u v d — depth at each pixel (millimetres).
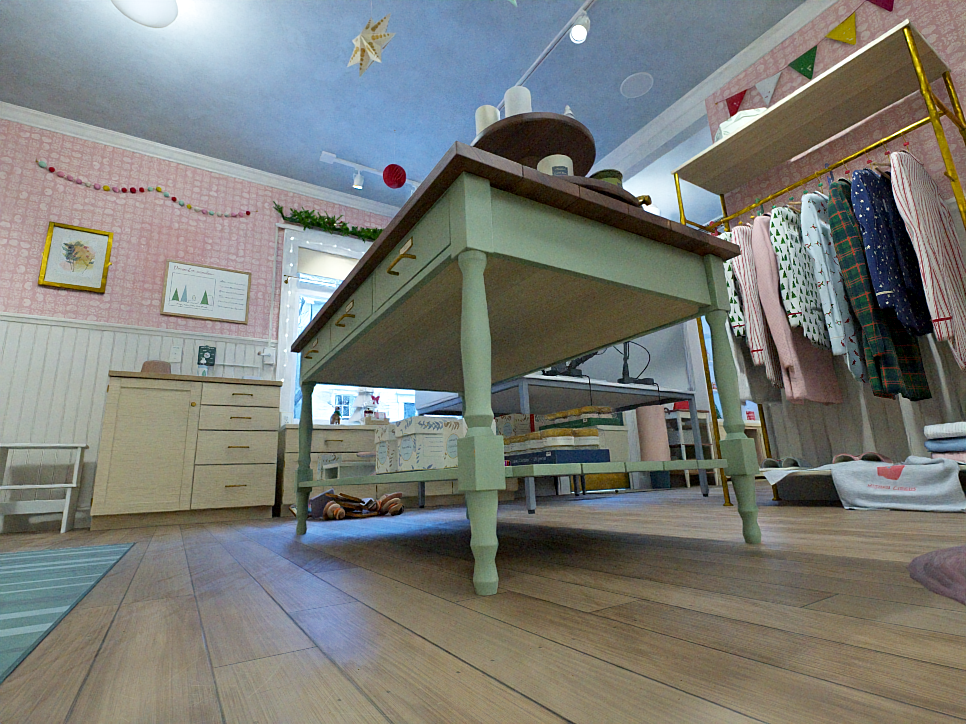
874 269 1937
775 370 2364
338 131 3557
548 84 3216
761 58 2973
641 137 3703
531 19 2752
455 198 941
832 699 375
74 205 3281
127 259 3373
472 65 3042
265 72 3023
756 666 444
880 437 2295
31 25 2648
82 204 3306
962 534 1149
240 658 527
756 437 6278
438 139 3688
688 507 2399
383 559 1179
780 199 2799
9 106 3167
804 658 457
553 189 998
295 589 874
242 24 2703
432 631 593
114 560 1348
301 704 408
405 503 3629
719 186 2972
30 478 2856
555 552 1169
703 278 1313
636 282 1154
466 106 3374
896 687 389
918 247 1826
